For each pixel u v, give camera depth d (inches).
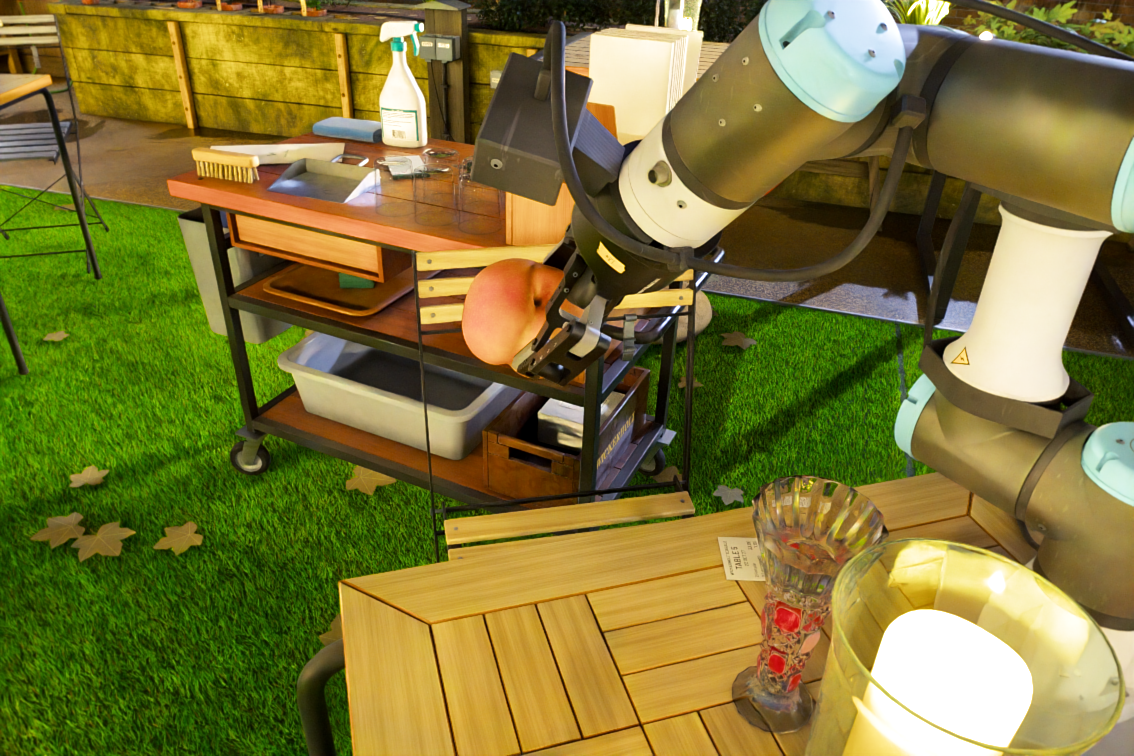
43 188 151.45
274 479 79.66
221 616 64.70
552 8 161.13
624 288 17.96
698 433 88.78
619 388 76.35
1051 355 22.91
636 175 16.13
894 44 13.07
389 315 67.02
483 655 25.96
